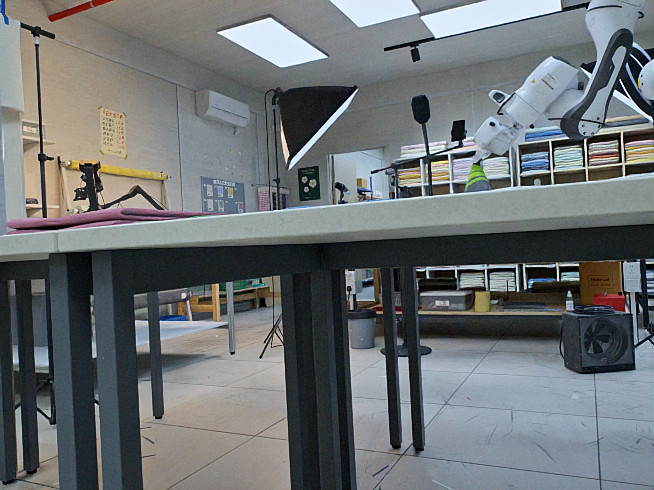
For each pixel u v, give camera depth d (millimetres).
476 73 6589
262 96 7345
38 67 2351
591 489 1508
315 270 1206
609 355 2772
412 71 6747
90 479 733
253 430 2159
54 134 4411
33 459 1833
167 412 2471
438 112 6802
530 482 1571
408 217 475
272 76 6655
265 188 6994
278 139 7672
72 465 717
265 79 6757
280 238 563
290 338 1268
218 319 5381
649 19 5491
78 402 723
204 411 2457
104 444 690
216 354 3843
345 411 1300
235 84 6781
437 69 6720
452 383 2719
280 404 2505
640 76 1389
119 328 686
